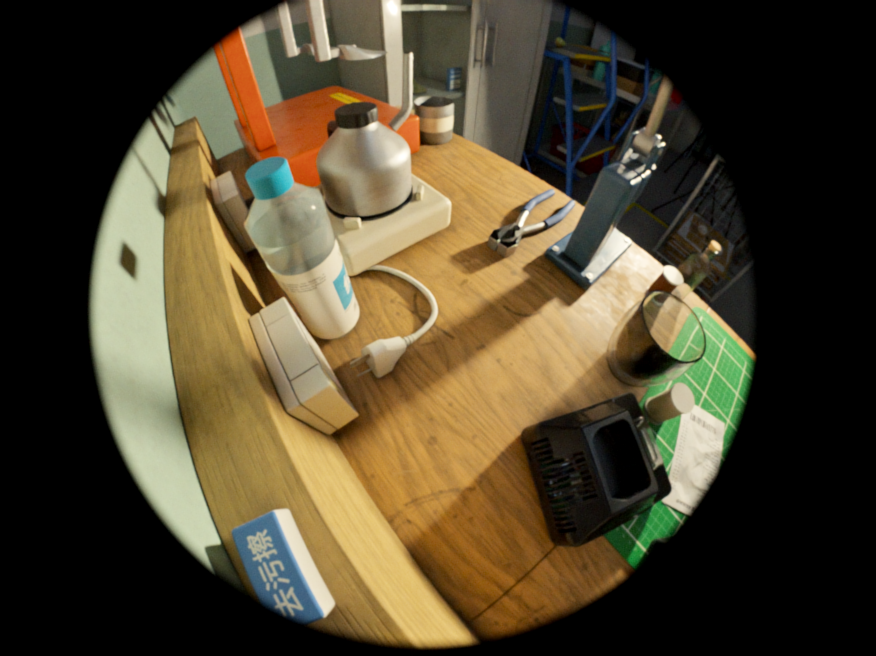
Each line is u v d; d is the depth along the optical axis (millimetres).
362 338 308
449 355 296
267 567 83
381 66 750
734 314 1318
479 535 201
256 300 274
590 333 308
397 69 759
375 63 762
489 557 190
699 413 241
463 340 306
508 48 913
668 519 186
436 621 116
